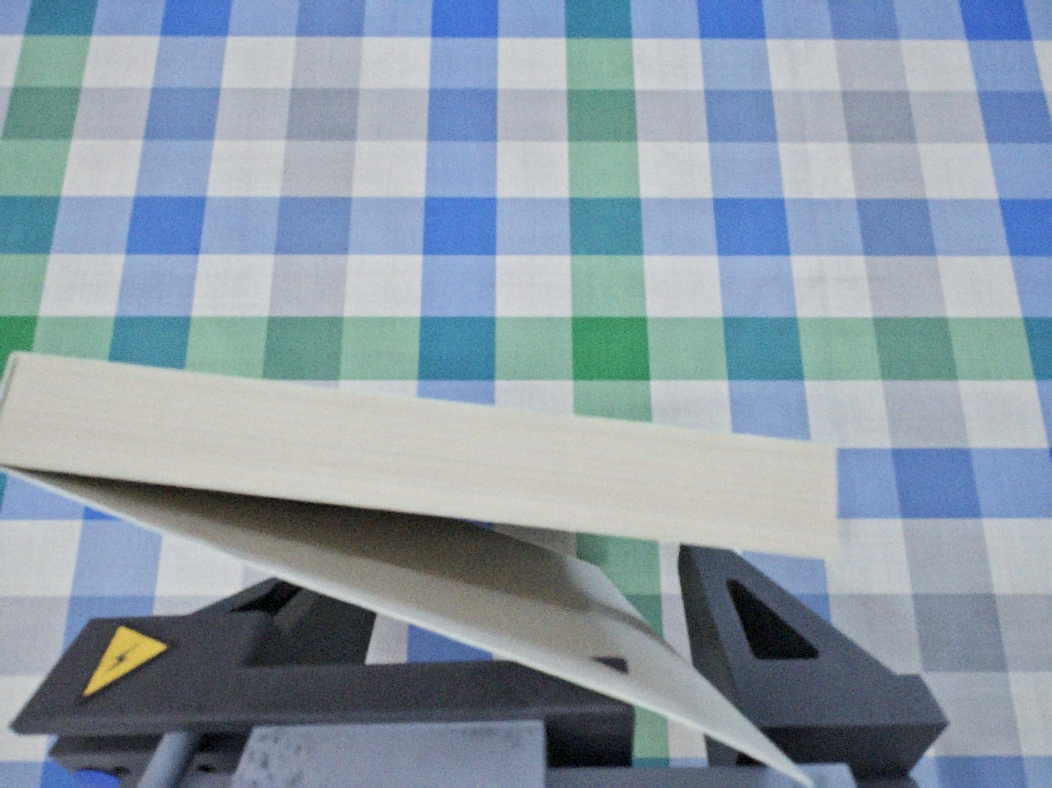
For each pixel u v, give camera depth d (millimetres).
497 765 65
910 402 236
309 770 66
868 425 234
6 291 244
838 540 224
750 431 233
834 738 87
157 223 251
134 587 218
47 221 251
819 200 256
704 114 265
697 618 115
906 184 258
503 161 259
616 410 235
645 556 222
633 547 223
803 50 273
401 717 69
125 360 237
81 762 79
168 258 247
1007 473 230
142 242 249
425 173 257
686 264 249
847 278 248
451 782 64
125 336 240
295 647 90
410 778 65
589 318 243
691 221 253
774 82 269
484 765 65
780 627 102
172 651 79
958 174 259
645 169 259
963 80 270
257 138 260
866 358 240
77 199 253
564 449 66
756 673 93
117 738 79
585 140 262
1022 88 270
